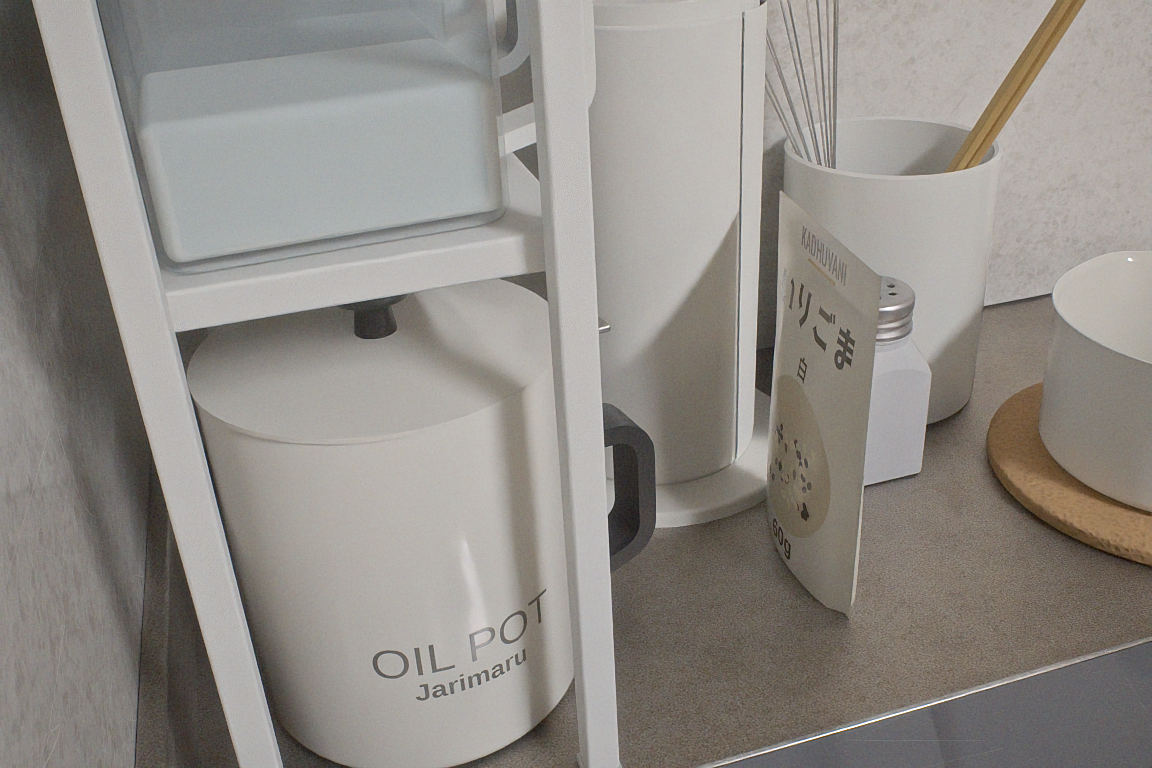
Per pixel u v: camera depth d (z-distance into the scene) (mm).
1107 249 737
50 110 428
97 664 332
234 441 353
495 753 416
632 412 534
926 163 627
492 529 370
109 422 431
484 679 395
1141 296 584
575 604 364
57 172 419
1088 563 495
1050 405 540
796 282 471
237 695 338
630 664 454
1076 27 654
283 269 300
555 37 278
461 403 350
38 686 266
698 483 553
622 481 477
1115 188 716
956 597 480
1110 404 497
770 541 522
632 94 461
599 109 468
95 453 392
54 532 311
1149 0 661
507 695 404
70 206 433
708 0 450
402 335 387
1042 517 521
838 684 438
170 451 297
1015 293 730
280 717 425
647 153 472
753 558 511
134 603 410
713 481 554
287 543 363
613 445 475
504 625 390
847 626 467
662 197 482
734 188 495
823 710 426
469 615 379
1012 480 540
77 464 359
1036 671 424
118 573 391
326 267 300
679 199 483
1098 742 391
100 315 456
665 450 543
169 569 446
